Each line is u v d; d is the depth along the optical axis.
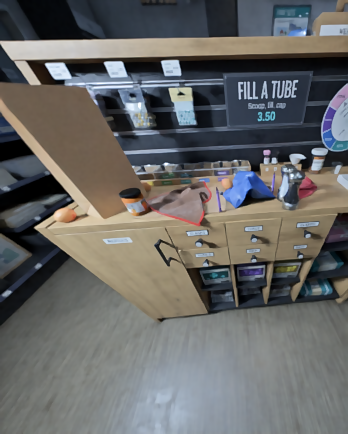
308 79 0.613
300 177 0.456
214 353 0.997
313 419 0.779
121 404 0.838
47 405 0.843
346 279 1.059
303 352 0.988
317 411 0.799
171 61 0.482
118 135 0.686
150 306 0.941
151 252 0.616
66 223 0.518
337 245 0.770
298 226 0.586
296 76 0.604
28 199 1.722
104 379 0.917
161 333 1.094
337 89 0.645
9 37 1.806
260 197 0.571
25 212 1.418
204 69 0.573
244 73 0.586
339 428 0.756
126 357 0.995
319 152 0.715
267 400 0.834
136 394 0.866
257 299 1.149
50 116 0.384
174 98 0.577
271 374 0.912
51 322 1.172
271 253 0.688
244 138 0.737
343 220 0.824
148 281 0.754
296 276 0.970
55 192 1.885
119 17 2.947
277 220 0.559
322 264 0.934
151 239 0.568
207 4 2.039
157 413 0.810
